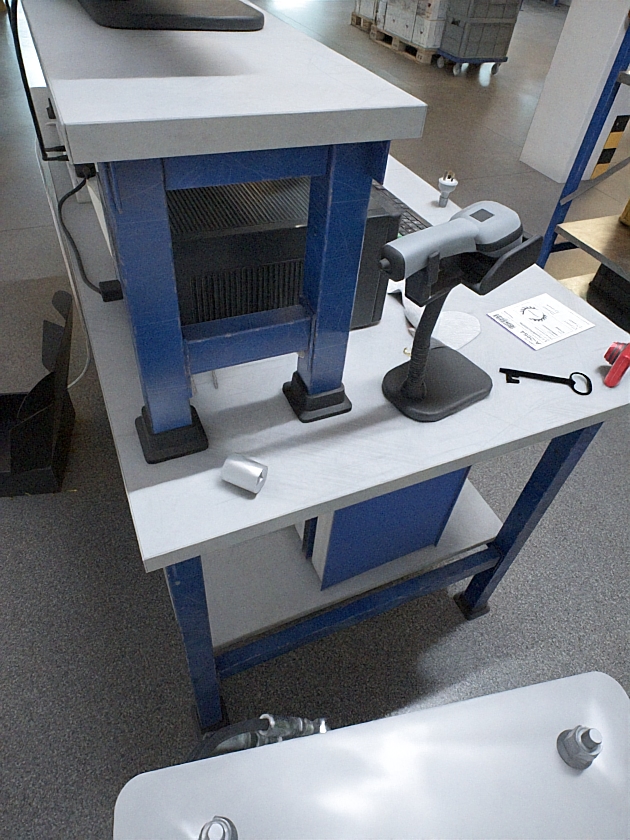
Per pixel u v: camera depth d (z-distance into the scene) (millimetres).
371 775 411
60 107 365
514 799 407
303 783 404
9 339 2046
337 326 603
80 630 1300
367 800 399
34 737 1136
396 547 1116
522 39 7229
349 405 691
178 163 425
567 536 1601
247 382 719
